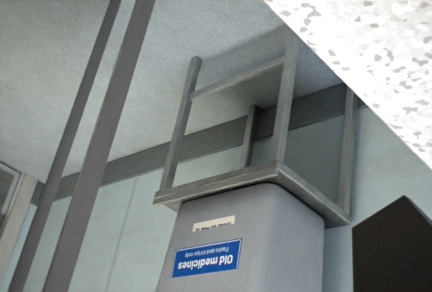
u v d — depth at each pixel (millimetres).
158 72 1743
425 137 199
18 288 1076
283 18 165
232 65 1658
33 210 2471
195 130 1974
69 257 652
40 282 2183
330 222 1391
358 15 158
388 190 1378
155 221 1904
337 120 1591
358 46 168
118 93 757
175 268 1319
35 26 1662
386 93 183
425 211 1290
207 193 1374
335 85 1648
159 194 1440
